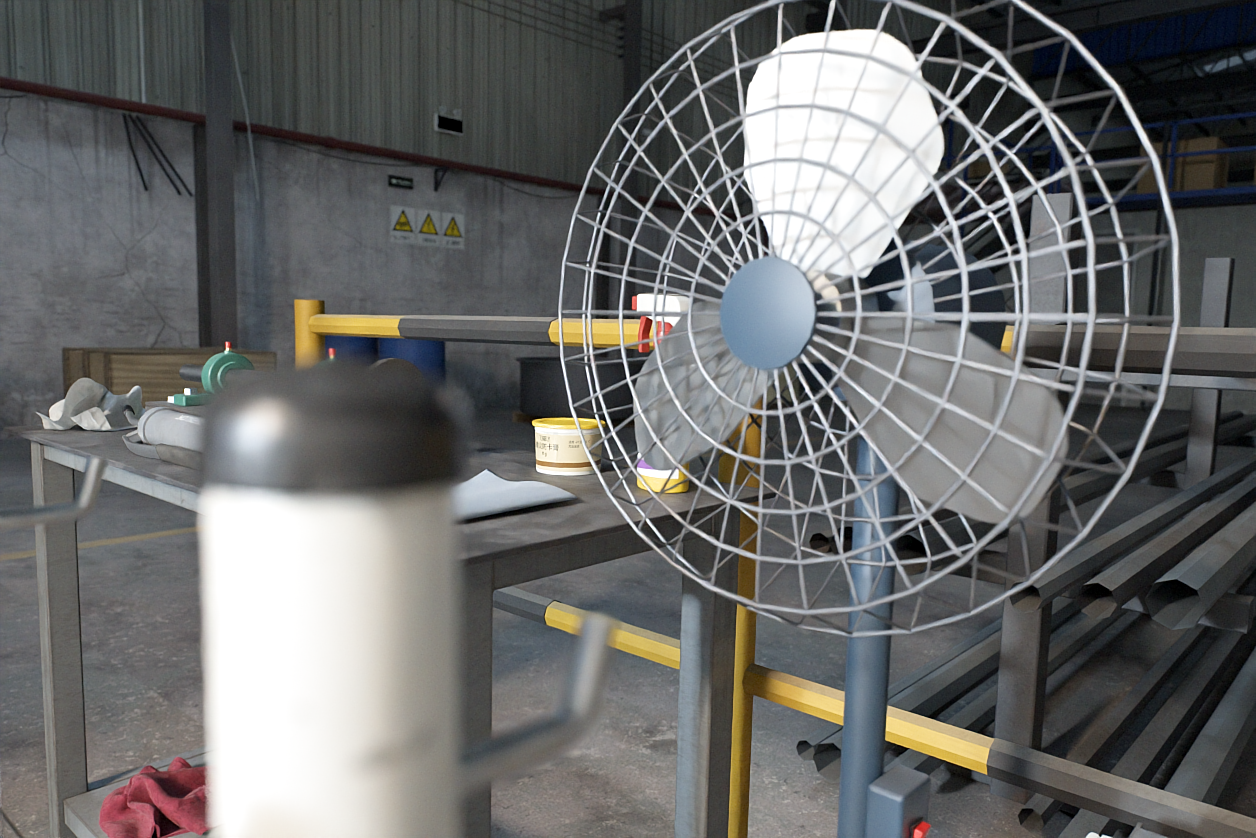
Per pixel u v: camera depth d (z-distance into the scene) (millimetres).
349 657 131
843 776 696
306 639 130
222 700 137
